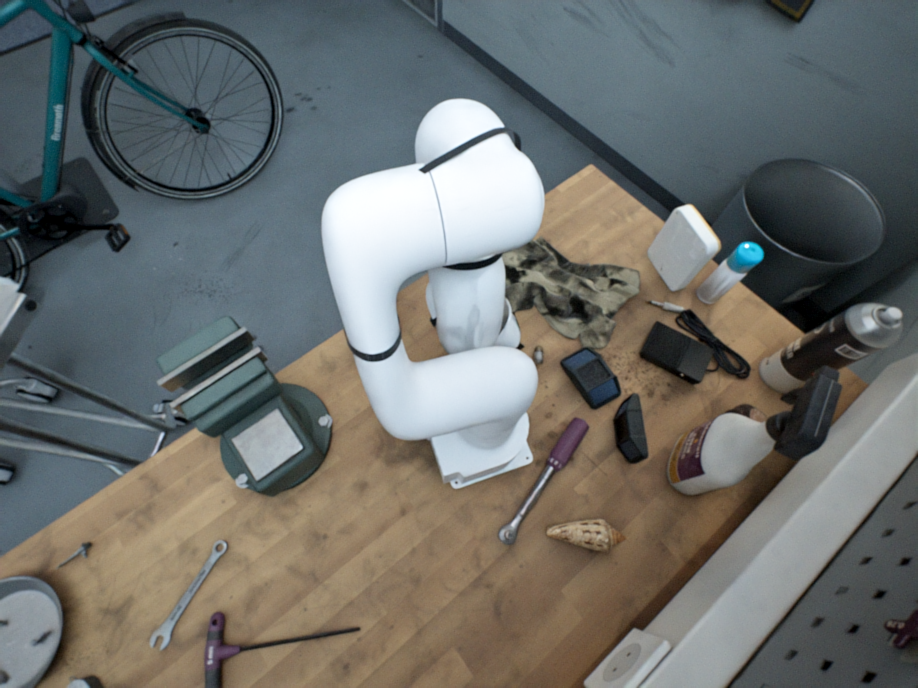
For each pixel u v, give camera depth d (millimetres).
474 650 597
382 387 408
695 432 651
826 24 1261
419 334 790
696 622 450
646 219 891
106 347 1773
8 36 2587
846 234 1430
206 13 2667
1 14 1208
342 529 659
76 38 1331
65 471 1576
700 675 428
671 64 1660
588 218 893
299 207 2058
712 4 1450
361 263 330
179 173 2147
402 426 444
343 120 2289
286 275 1906
